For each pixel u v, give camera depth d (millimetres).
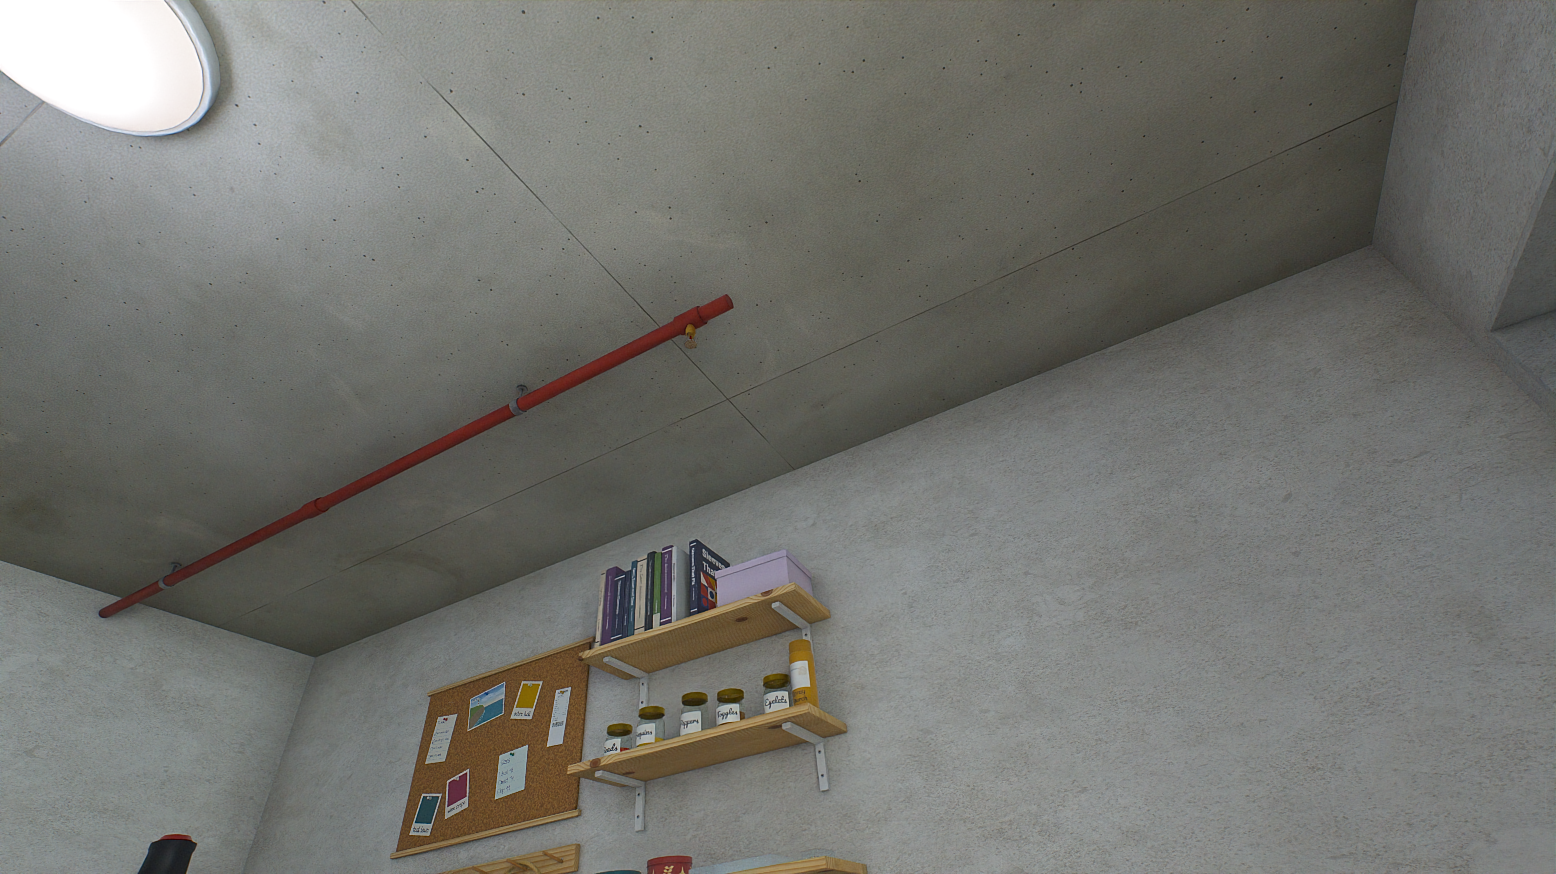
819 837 1491
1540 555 1167
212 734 2398
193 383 1605
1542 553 1167
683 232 1404
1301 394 1488
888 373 1781
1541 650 1107
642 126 1228
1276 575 1336
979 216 1435
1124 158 1359
